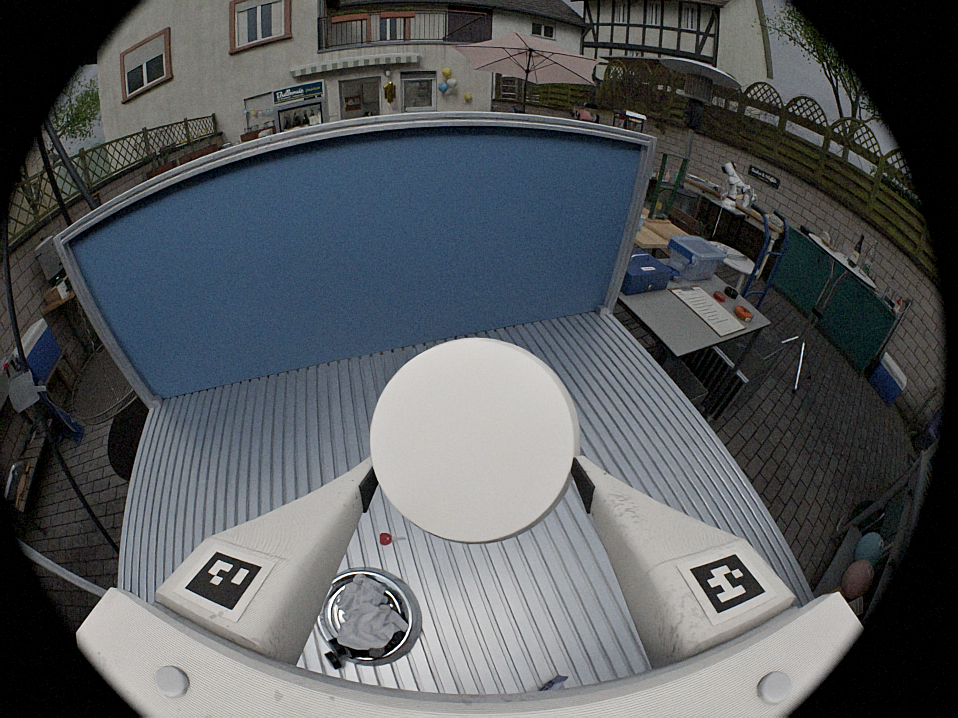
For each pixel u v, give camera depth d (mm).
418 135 582
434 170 644
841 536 865
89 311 467
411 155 607
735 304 1184
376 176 615
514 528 89
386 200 658
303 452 684
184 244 538
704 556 51
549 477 92
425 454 96
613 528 75
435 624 453
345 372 867
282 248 645
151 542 450
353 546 542
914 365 1201
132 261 492
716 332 1015
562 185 750
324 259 699
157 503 524
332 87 5660
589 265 953
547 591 487
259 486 616
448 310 909
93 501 992
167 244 517
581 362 925
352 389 841
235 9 3208
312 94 2671
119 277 493
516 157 672
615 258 965
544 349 947
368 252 726
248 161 494
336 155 557
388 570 514
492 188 711
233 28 3557
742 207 2997
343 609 433
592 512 92
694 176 3765
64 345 1524
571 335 1004
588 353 939
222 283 636
